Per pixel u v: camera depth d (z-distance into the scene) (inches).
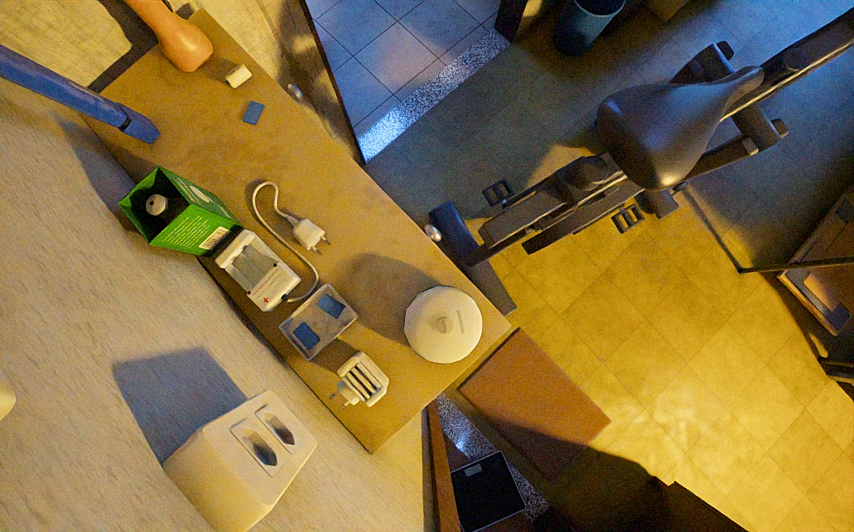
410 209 58.34
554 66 60.44
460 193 58.56
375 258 18.07
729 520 40.83
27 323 7.44
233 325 16.01
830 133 59.65
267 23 24.82
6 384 3.56
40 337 7.47
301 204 18.29
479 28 61.01
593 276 57.50
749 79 16.75
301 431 11.37
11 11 14.50
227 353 13.77
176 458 7.64
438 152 59.11
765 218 58.33
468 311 16.52
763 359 56.39
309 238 17.48
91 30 17.34
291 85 21.10
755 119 30.50
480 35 60.89
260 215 18.24
